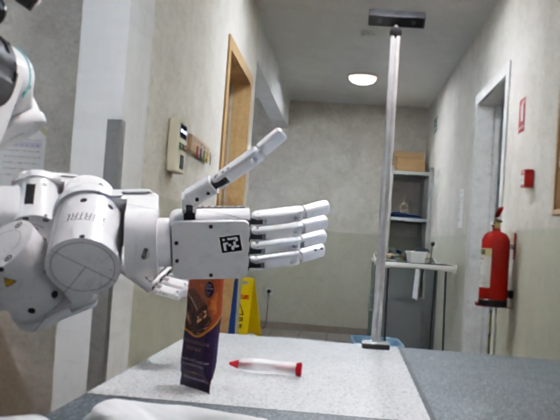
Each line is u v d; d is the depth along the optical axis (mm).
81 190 870
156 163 2986
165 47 3006
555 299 3370
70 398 2466
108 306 2479
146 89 2770
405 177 8823
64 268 830
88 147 2495
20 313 862
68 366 2471
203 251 863
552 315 3400
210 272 881
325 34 6343
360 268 9287
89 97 2502
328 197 9345
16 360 2786
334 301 9290
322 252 917
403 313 7417
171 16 3070
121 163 2517
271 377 1295
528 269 3885
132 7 2529
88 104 2501
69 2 2827
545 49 3839
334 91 8698
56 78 2819
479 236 5665
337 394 1189
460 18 5650
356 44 6590
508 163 4532
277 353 1572
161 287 1304
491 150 5685
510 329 4194
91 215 841
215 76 4152
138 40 2625
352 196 9328
